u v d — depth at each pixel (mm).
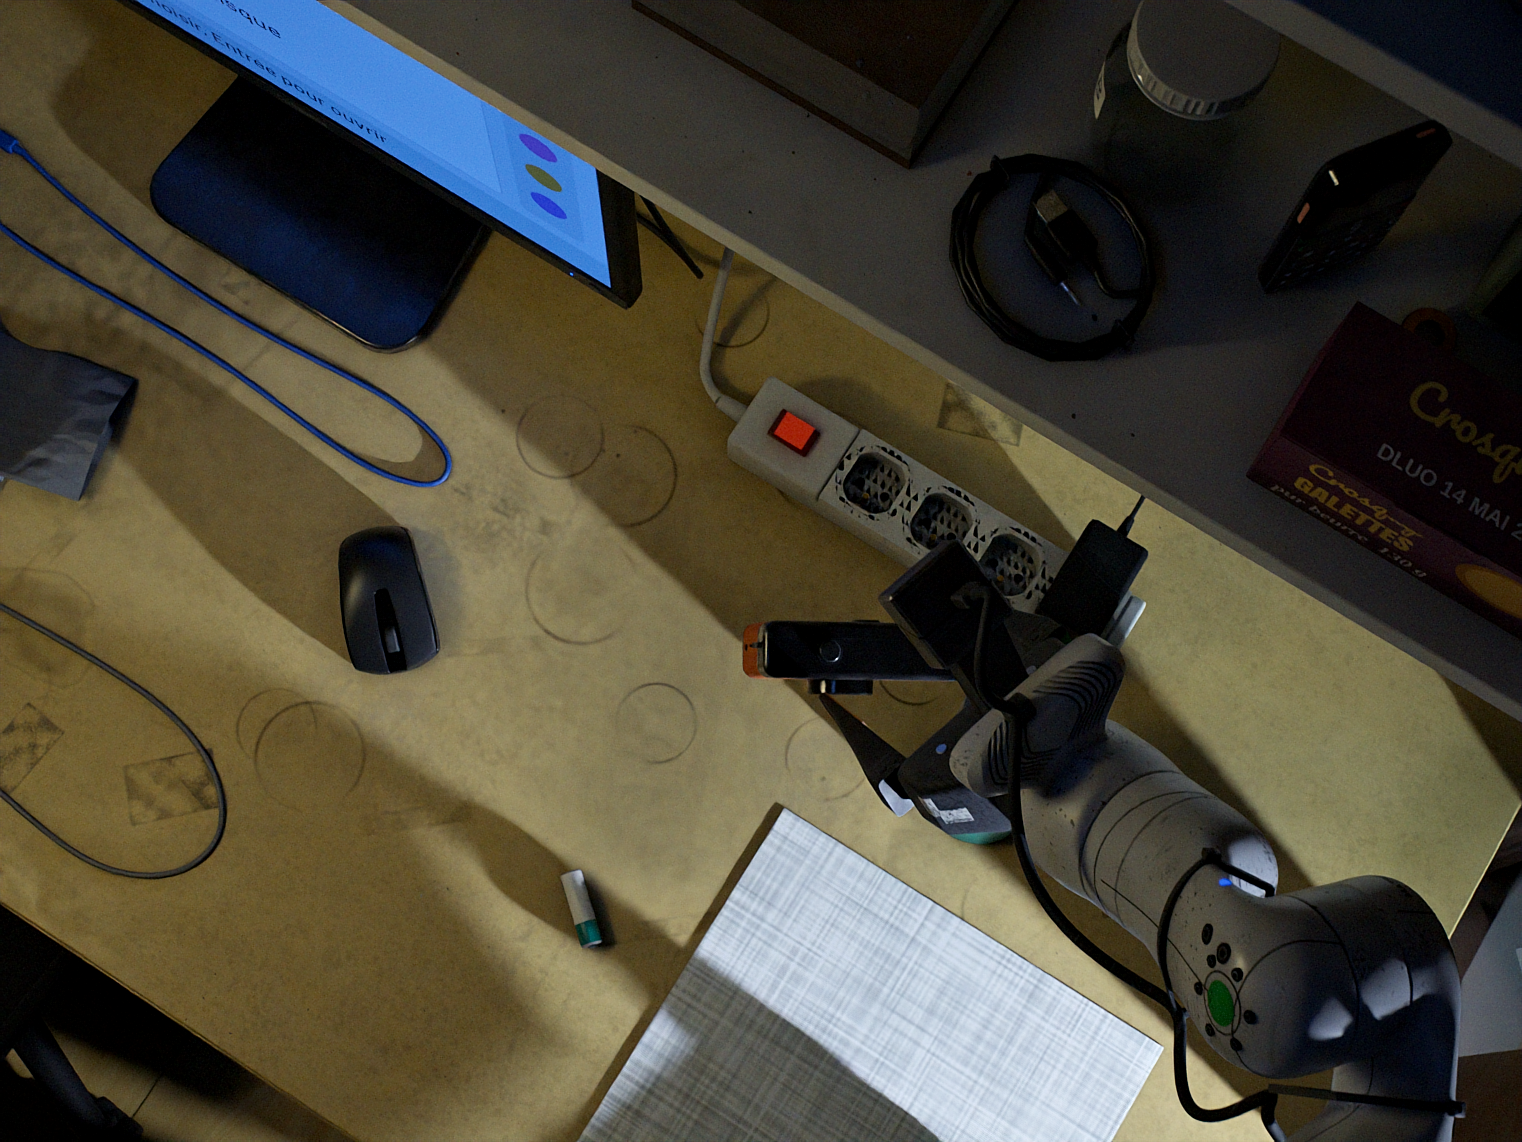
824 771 1476
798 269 1007
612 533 1514
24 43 1596
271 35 1346
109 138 1579
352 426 1530
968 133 1025
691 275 1561
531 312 1552
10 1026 1720
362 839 1460
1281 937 865
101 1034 2159
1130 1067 1431
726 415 1536
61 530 1508
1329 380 931
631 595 1504
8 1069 2150
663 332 1550
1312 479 947
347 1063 1425
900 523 1478
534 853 1460
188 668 1486
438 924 1448
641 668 1491
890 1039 1433
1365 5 612
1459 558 932
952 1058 1431
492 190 1364
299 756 1473
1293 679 1497
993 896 1458
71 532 1508
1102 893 973
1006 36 1037
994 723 987
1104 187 1008
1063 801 992
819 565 1511
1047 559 1473
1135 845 954
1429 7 612
